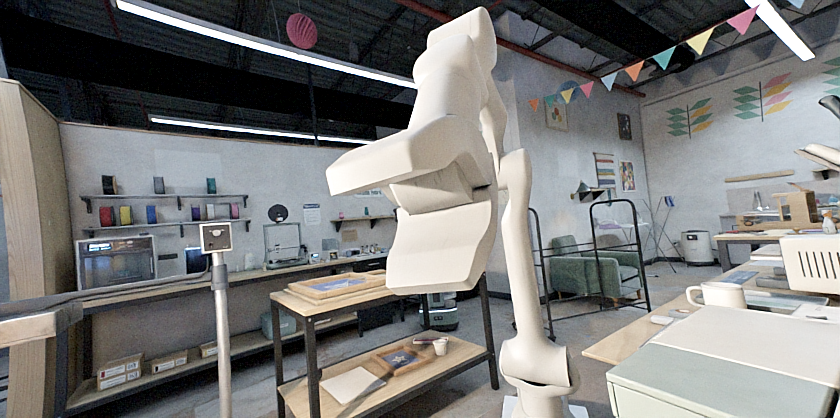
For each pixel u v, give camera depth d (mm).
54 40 3057
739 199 5660
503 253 4488
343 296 1616
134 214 3076
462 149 192
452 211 242
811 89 5158
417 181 229
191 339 3241
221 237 1537
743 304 1053
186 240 3272
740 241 3555
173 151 3278
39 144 2457
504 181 517
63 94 3410
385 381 1923
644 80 6007
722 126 5762
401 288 210
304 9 3857
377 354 2286
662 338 469
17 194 2237
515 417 568
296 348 3432
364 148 188
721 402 326
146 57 3371
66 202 2814
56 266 2495
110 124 5502
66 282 2664
